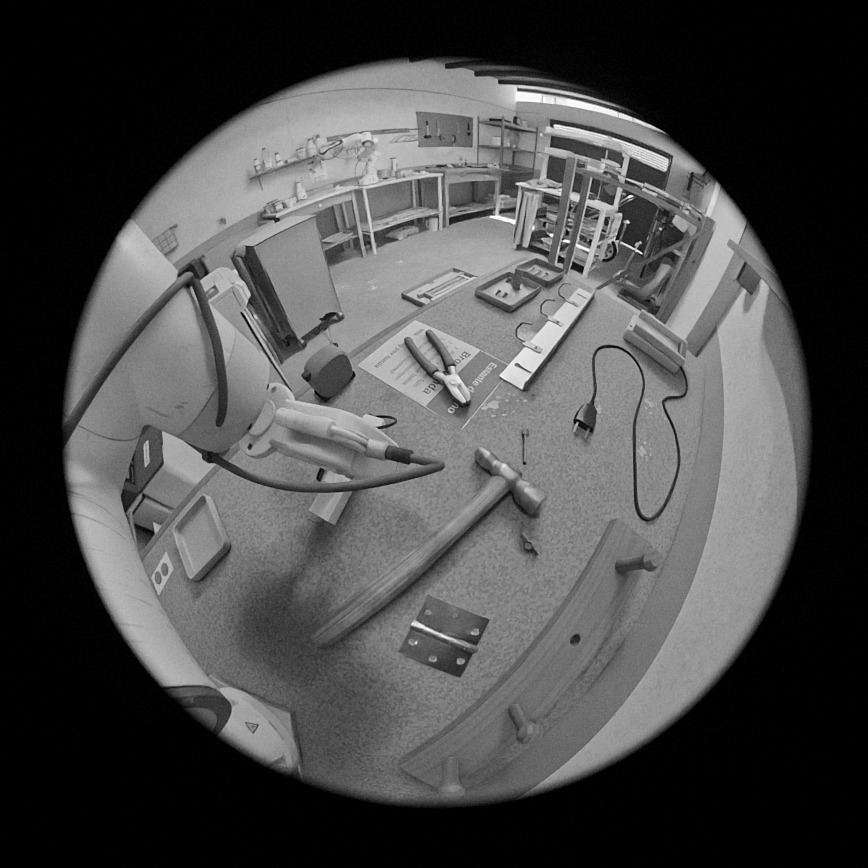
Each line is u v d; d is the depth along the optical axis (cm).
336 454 15.0
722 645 7.3
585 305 49.0
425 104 162.1
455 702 18.6
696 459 31.4
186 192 91.6
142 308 5.3
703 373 41.7
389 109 149.8
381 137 181.1
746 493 15.3
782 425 11.8
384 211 273.1
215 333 9.4
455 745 14.2
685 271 68.8
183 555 24.6
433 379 40.2
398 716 17.6
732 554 13.1
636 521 27.7
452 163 269.8
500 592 25.2
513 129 258.8
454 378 38.6
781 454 11.0
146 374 6.6
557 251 114.1
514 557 27.1
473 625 23.3
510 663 20.8
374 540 28.6
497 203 328.0
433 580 26.2
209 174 96.0
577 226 115.2
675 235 231.4
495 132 251.9
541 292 53.8
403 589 24.4
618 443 33.7
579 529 28.1
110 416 5.3
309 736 14.6
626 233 309.9
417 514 30.1
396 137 190.9
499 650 21.8
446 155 252.4
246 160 112.4
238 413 12.4
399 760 13.4
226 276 87.2
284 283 134.4
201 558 25.8
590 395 38.2
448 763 12.1
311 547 28.1
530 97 341.7
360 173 208.8
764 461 13.8
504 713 16.2
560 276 56.8
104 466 5.3
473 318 48.1
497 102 194.6
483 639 22.6
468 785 11.0
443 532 26.9
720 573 13.4
